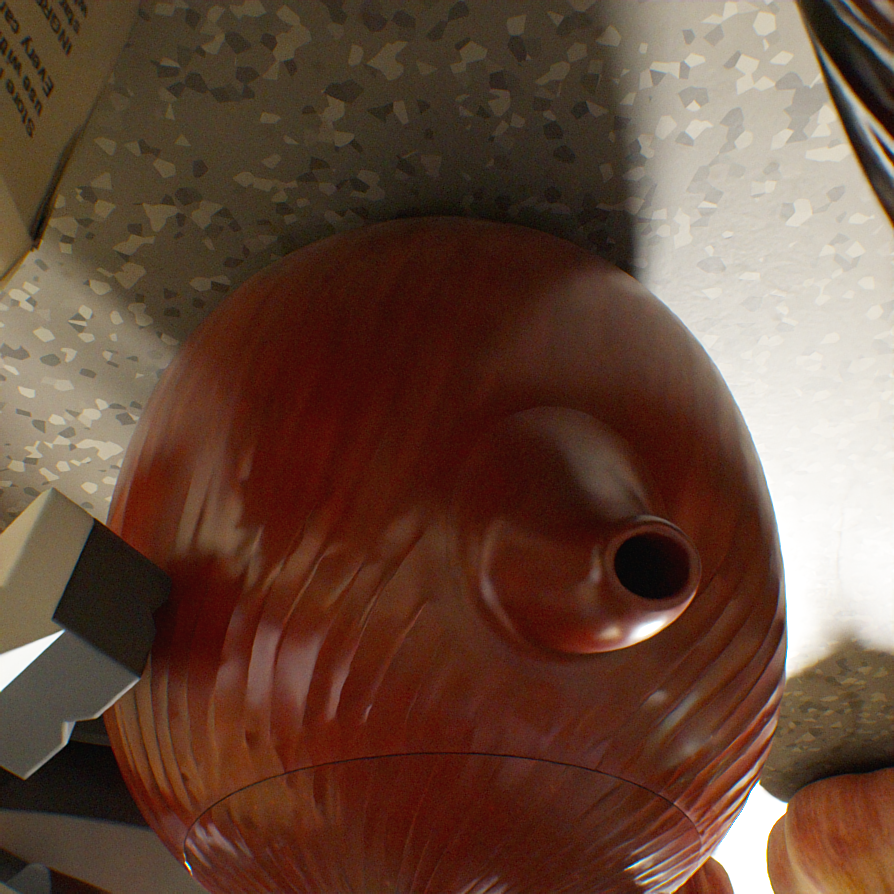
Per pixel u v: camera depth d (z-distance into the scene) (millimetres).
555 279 127
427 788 105
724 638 115
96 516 200
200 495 115
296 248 154
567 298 125
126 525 124
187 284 159
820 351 170
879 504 199
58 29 94
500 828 107
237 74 134
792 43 132
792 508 200
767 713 124
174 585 114
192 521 115
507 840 108
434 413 111
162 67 133
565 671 105
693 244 154
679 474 117
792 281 159
